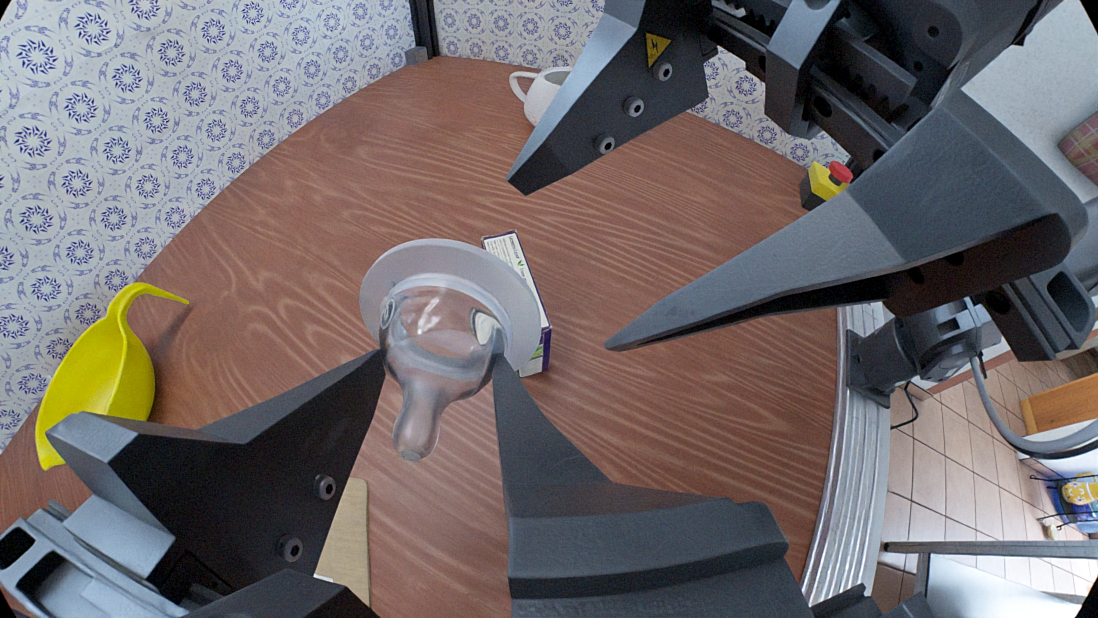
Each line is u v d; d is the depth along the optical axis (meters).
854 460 0.206
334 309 0.289
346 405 0.079
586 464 0.051
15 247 0.131
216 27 0.254
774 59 0.055
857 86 0.053
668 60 0.082
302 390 0.068
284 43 0.363
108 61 0.158
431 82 0.559
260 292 0.295
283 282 0.303
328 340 0.272
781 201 0.412
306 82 0.444
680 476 0.227
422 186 0.382
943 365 0.149
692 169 0.428
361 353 0.268
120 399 0.156
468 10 0.536
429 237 0.338
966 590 0.478
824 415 0.249
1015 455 0.895
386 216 0.354
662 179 0.408
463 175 0.393
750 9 0.060
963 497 0.837
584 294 0.309
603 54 0.075
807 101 0.061
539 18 0.504
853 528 0.176
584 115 0.085
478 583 0.182
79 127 0.160
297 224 0.348
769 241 0.051
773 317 0.305
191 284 0.295
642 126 0.100
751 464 0.230
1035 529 0.640
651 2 0.063
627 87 0.084
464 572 0.186
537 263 0.325
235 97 0.341
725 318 0.071
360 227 0.345
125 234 0.262
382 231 0.342
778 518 0.203
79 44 0.124
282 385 0.245
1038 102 0.271
